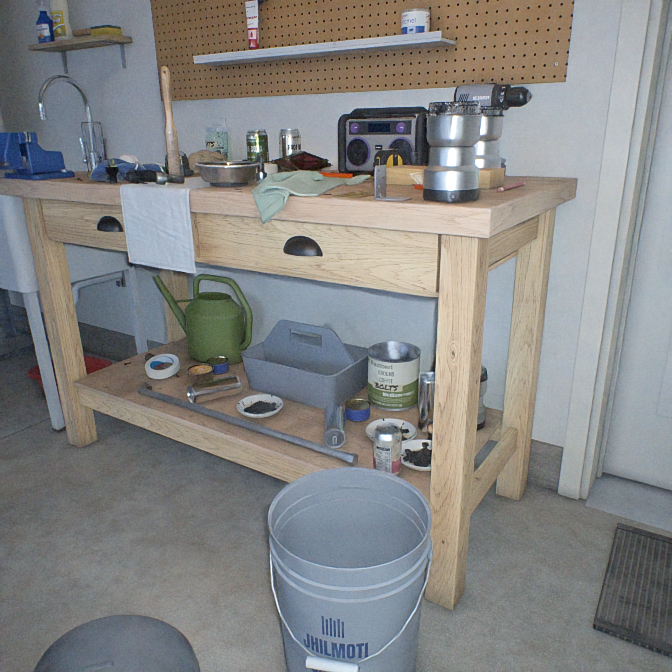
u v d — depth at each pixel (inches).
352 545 50.21
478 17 57.72
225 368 78.66
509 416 64.92
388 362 65.90
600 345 61.03
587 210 58.44
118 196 57.78
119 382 76.60
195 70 78.67
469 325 43.38
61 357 75.77
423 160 60.55
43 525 64.59
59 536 62.81
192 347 82.75
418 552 39.76
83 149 93.85
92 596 54.69
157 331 101.03
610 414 68.02
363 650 40.17
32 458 77.76
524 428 64.36
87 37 83.00
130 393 73.38
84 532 63.37
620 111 53.89
